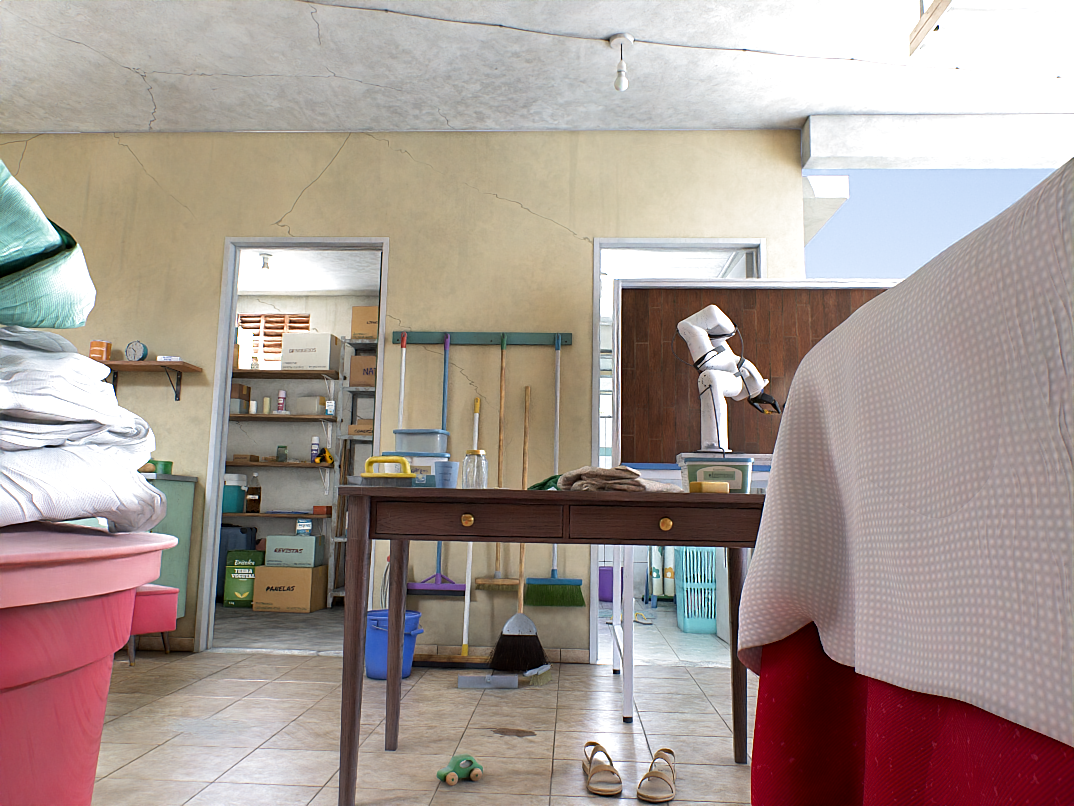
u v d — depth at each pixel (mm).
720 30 3259
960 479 422
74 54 3530
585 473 2036
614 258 5206
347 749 1913
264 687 3152
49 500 469
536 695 3111
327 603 5576
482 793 2032
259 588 5396
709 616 4750
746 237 4015
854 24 3201
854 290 3765
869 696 555
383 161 4170
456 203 4118
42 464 481
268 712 2777
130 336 4107
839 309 3757
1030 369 362
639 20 3203
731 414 3718
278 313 6307
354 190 4156
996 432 388
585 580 3823
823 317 3756
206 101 3921
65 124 4191
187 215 4184
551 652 3776
